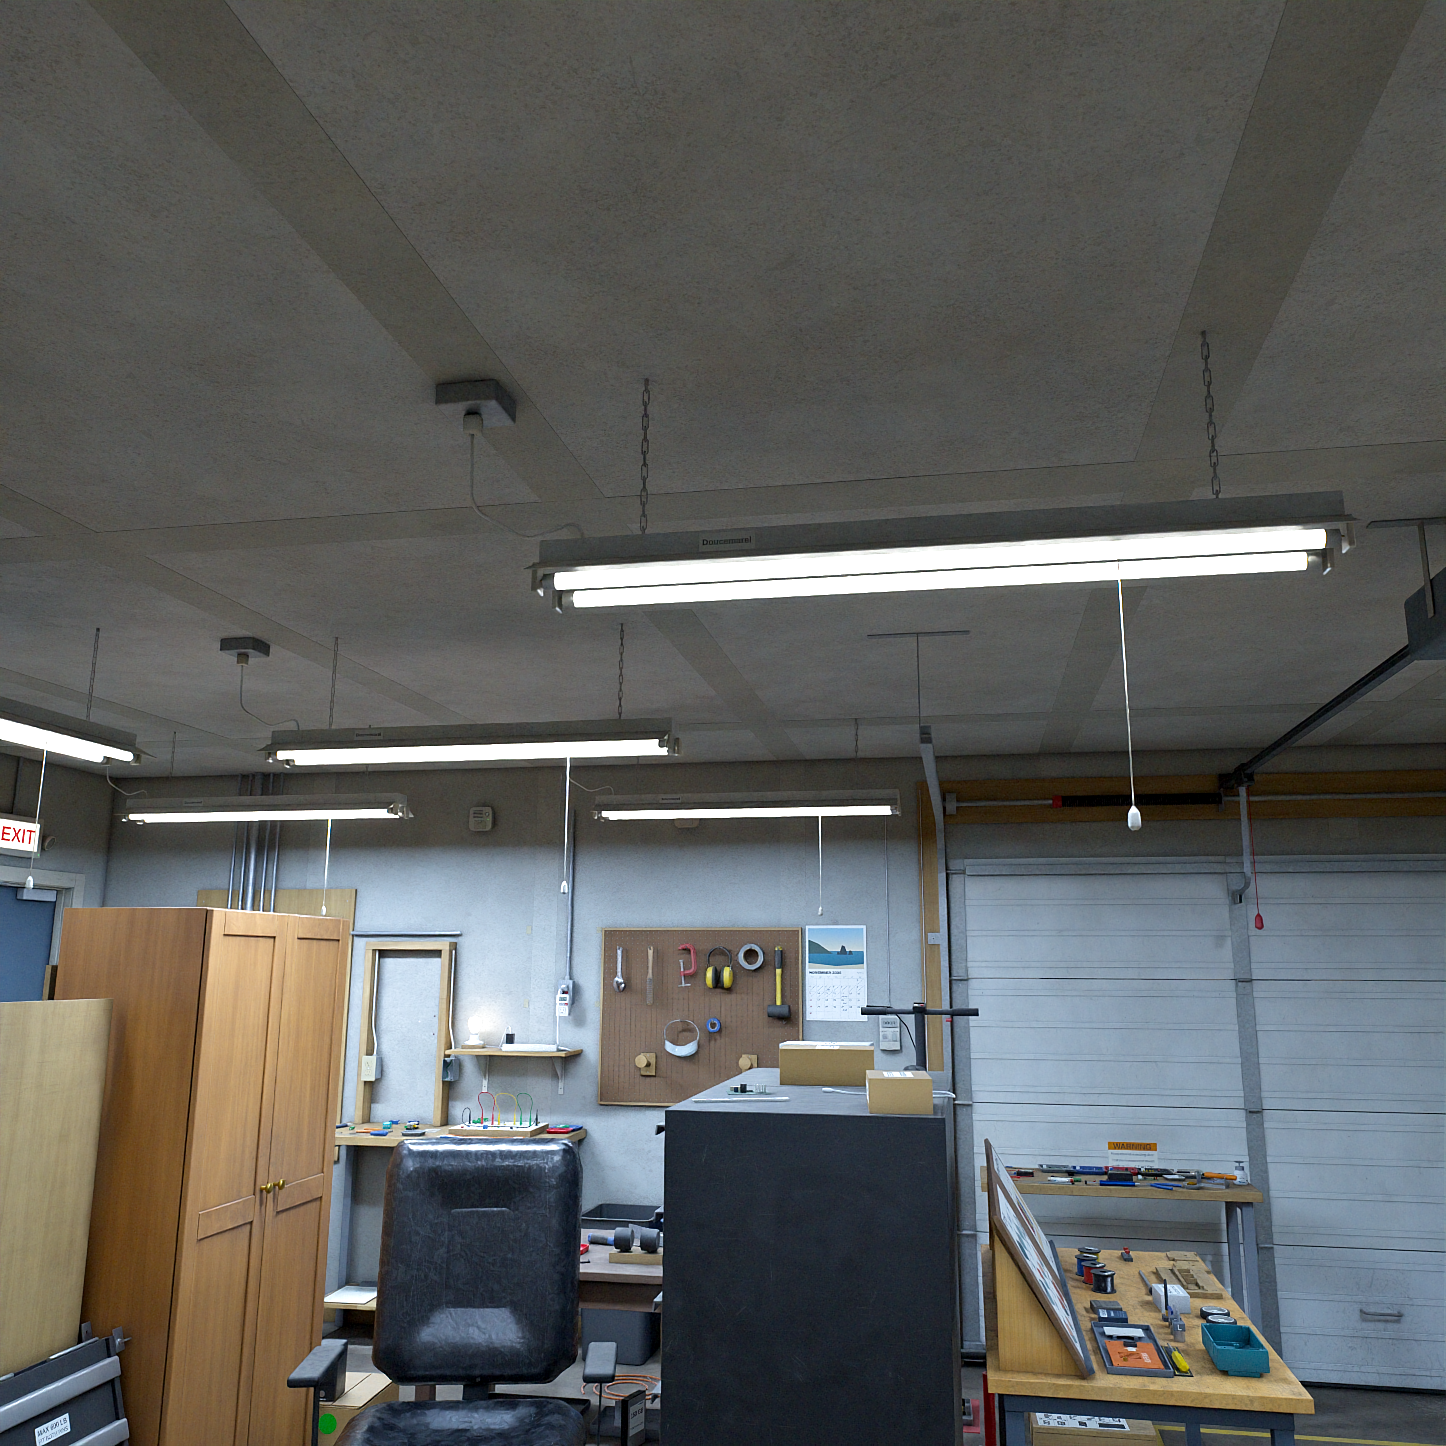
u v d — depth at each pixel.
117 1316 3.218
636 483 2.520
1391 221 1.626
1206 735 5.208
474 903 6.031
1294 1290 4.976
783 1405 2.397
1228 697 4.478
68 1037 3.187
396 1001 6.004
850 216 1.621
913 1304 2.391
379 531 2.803
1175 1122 5.182
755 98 1.402
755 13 1.277
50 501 2.633
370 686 4.362
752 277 1.766
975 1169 5.294
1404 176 1.534
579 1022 5.814
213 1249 3.365
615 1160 5.652
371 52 1.334
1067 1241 5.170
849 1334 2.401
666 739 3.406
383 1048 5.968
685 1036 5.683
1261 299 1.816
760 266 1.738
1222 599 3.292
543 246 1.692
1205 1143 5.147
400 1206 3.420
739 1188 2.496
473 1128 5.460
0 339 1.951
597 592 2.054
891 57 1.338
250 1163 3.551
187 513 2.700
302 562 3.025
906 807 5.731
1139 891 5.400
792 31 1.301
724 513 2.682
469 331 1.918
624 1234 3.799
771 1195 2.481
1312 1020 5.165
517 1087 5.806
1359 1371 4.874
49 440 2.326
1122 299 1.819
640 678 4.226
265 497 2.605
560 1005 5.761
